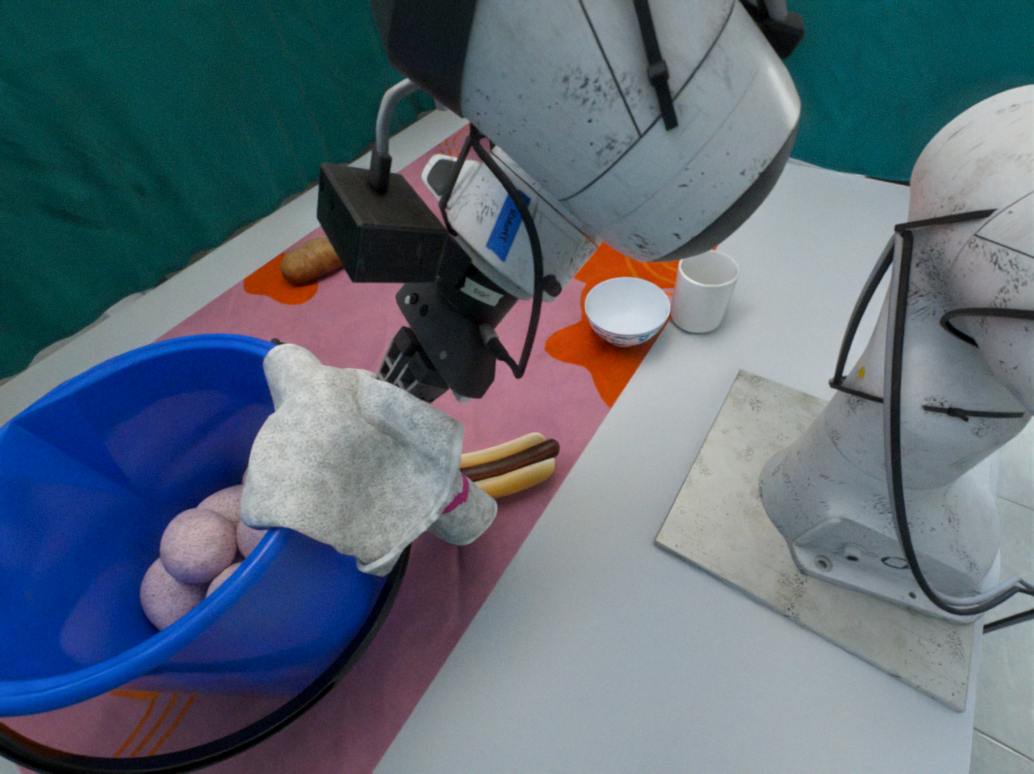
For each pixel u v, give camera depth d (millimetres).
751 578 489
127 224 848
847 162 931
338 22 1020
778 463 525
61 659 334
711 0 154
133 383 407
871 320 702
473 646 482
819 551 489
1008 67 739
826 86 882
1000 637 1059
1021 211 250
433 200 1015
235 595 269
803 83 898
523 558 532
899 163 893
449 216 288
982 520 425
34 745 295
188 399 440
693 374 670
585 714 439
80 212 783
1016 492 1252
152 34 769
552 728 435
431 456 319
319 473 300
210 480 507
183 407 443
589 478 585
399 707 454
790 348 683
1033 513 1216
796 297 745
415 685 464
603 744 424
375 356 745
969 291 273
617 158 171
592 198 190
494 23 147
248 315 833
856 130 889
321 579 366
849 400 394
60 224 780
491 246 268
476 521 456
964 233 279
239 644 321
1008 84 751
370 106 1158
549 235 266
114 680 247
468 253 287
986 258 262
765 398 622
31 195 739
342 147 1137
